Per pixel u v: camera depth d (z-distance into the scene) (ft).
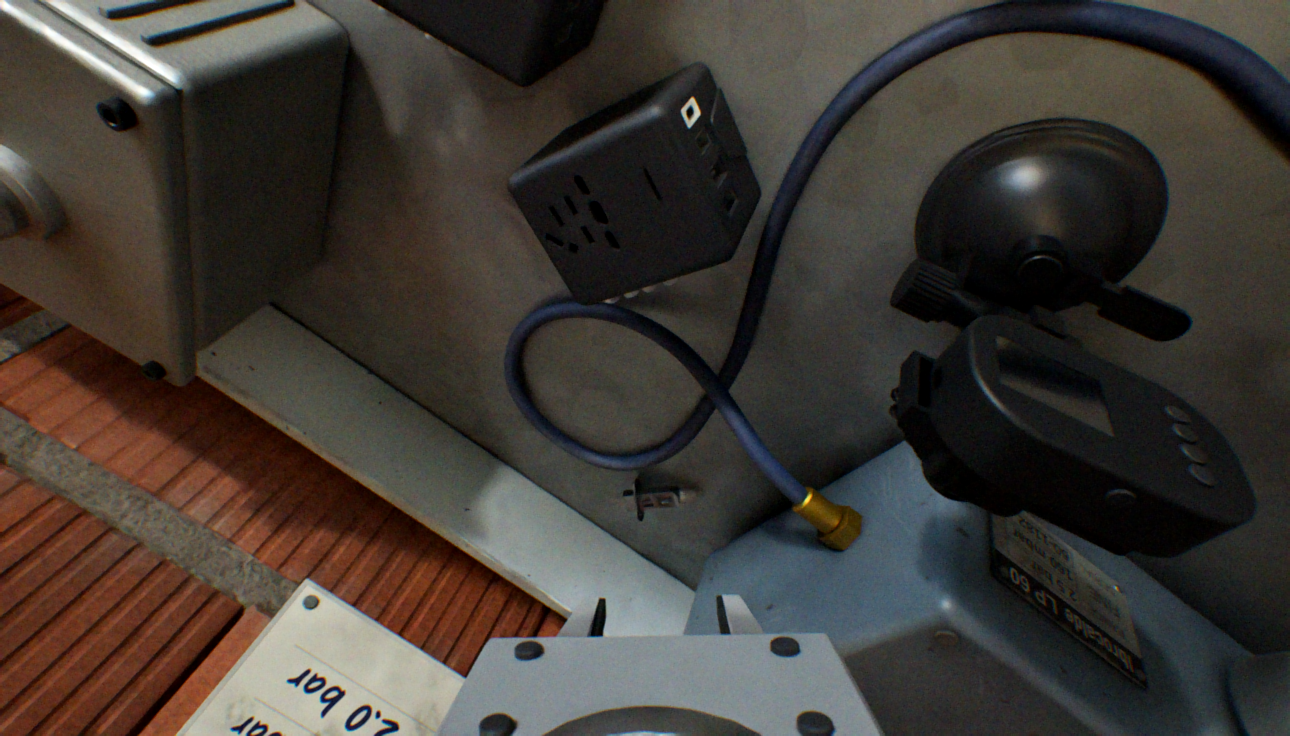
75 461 1.134
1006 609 0.720
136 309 0.874
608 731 0.327
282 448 1.303
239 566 1.155
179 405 1.257
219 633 1.099
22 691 0.943
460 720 0.401
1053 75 0.653
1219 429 0.813
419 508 1.229
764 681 0.428
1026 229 0.681
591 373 1.128
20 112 0.710
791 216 0.834
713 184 0.700
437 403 1.332
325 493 1.294
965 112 0.697
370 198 1.060
